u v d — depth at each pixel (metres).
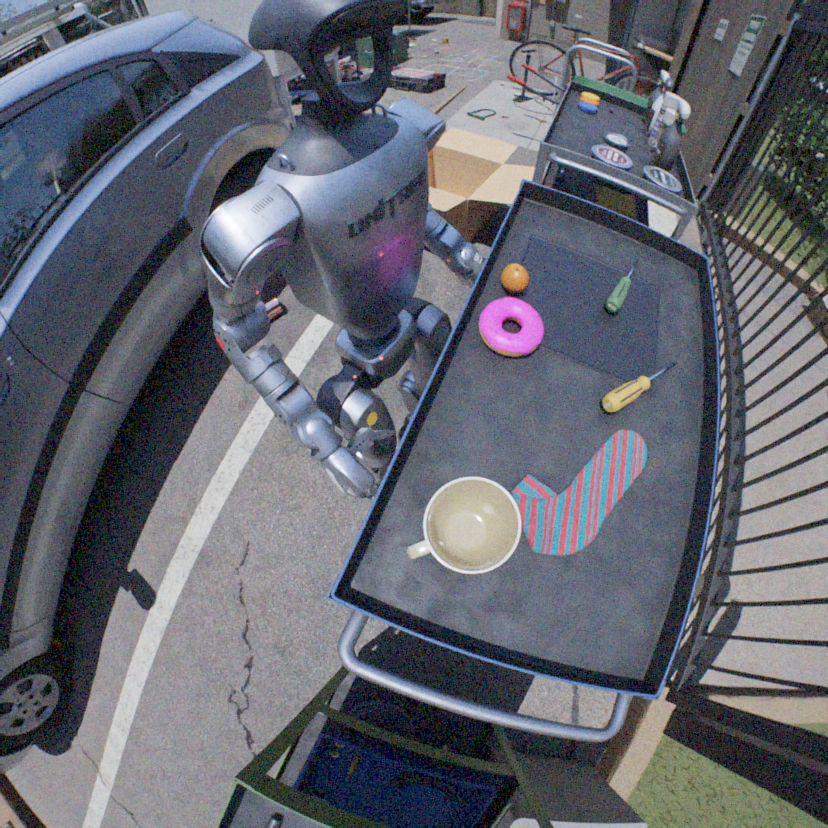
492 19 5.577
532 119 2.464
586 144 0.887
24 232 0.587
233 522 1.263
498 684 1.038
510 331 0.597
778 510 1.203
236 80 0.888
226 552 1.218
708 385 0.538
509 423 0.537
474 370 0.571
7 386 0.600
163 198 0.909
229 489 1.311
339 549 1.232
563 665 0.402
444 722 0.888
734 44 0.982
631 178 0.756
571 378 0.564
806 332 1.631
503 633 0.425
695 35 1.591
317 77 0.209
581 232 0.703
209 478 1.327
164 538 1.227
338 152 0.301
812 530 1.137
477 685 1.039
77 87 0.454
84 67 0.425
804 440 1.331
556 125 0.936
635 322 0.608
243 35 1.090
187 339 1.590
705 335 0.588
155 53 0.583
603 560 0.457
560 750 0.909
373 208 0.349
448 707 0.348
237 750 0.898
